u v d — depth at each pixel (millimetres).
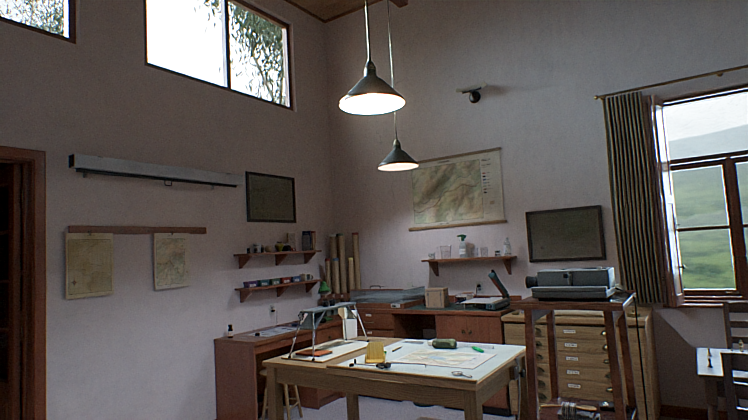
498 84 4748
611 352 1786
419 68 5249
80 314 3341
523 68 4616
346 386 2363
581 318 3564
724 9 3756
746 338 3414
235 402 4044
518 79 4639
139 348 3667
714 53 3782
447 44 5072
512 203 4629
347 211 5725
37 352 3090
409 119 5297
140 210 3776
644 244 3927
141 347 3681
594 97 4179
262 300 4746
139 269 3725
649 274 3880
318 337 4625
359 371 2282
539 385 3735
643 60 4054
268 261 4860
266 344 4069
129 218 3696
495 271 4699
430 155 5137
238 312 4485
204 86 4399
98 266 3437
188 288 4068
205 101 4393
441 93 5091
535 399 1926
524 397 2555
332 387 2410
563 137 4390
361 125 5655
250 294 4625
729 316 3491
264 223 4862
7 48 3121
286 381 2584
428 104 5172
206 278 4227
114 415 3468
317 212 5572
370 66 2759
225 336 4322
